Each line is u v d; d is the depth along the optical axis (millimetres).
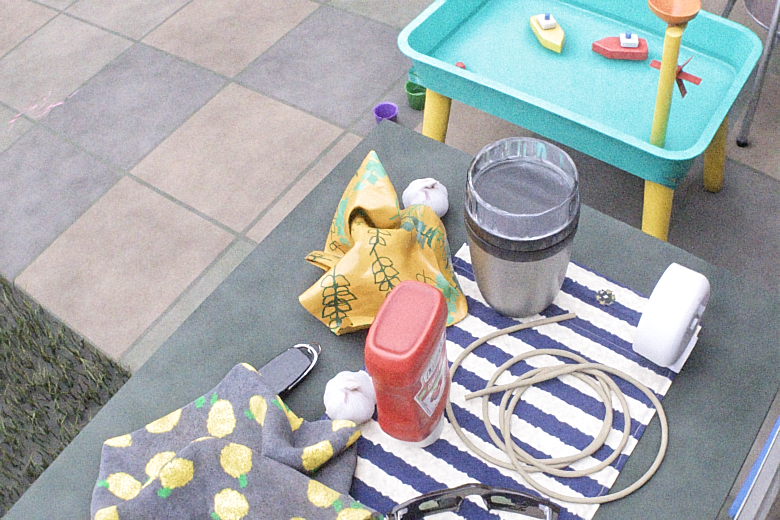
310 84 2559
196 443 747
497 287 824
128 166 2408
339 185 1014
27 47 2859
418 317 684
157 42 2777
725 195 2169
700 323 854
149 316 2069
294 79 2581
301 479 714
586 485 758
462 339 866
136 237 2234
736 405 795
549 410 809
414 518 748
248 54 2682
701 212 2139
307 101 2511
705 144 1625
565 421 800
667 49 1566
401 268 865
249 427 811
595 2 2047
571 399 814
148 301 2098
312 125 2444
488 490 730
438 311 686
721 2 2703
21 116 2612
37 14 2992
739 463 758
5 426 1867
